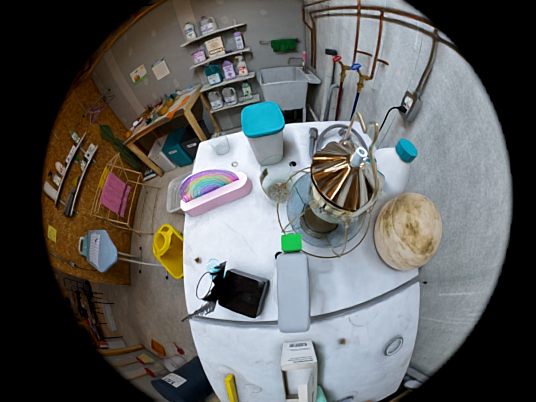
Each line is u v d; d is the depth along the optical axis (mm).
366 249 340
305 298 90
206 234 402
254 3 434
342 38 453
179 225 1492
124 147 1334
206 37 732
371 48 321
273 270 347
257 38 888
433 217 176
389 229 246
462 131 123
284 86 1069
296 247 109
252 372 205
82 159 549
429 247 169
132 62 518
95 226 798
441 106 169
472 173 121
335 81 814
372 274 309
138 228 1528
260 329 280
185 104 1040
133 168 1650
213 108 1518
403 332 193
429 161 308
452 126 158
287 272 99
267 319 291
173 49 705
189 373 431
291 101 1239
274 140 377
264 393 150
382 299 282
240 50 902
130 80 732
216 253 376
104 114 769
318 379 174
